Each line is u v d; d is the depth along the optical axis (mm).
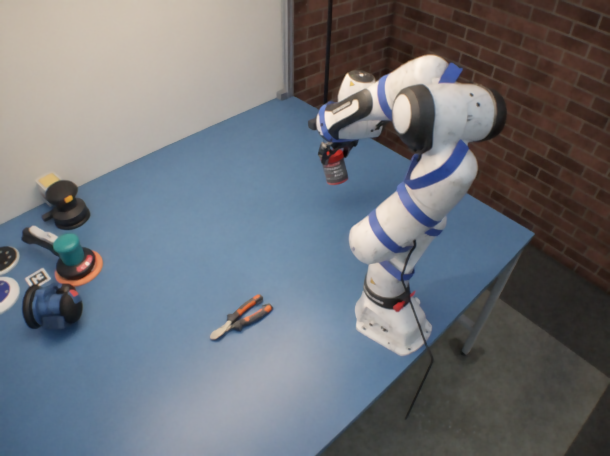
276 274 1393
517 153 2415
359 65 2651
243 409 1087
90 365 1156
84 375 1135
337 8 2279
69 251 1293
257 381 1141
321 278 1384
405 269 1104
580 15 1831
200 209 1596
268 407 1092
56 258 1420
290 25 1936
